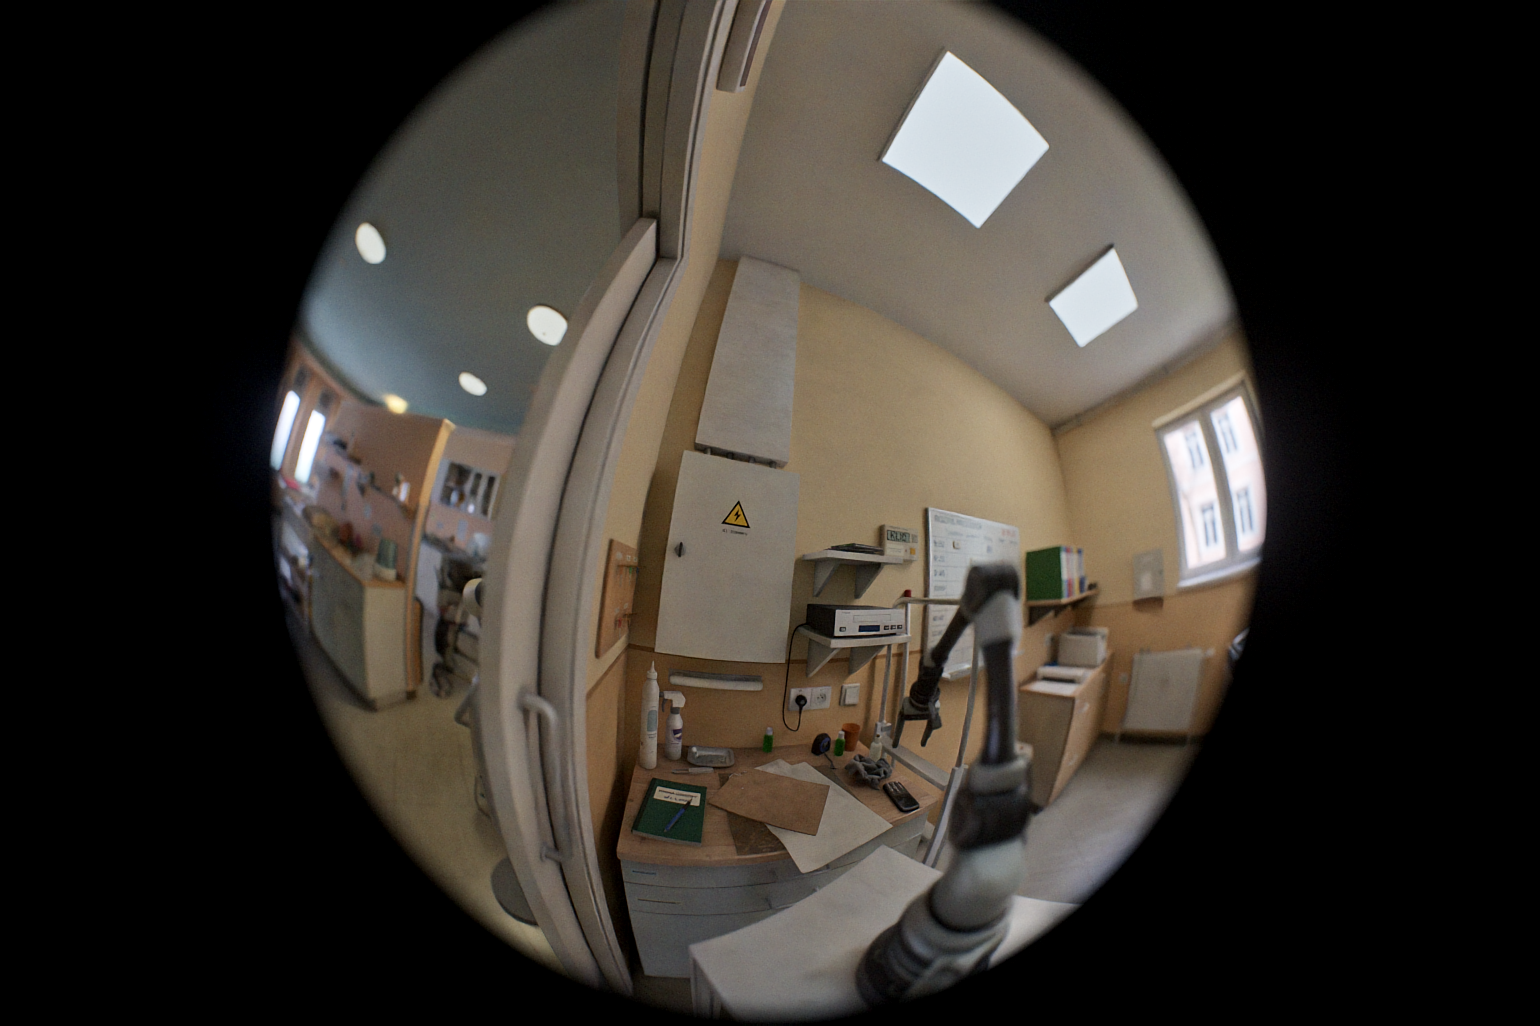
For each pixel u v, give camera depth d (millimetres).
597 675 457
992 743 172
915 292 1334
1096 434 1591
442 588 1176
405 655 732
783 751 767
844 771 642
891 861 252
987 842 101
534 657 290
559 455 350
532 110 353
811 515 1064
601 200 918
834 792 538
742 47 178
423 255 710
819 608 848
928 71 302
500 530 251
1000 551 1319
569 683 309
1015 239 816
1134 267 465
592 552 393
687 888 259
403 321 1112
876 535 1122
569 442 376
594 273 1344
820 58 367
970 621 318
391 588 728
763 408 1054
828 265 1298
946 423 1449
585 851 206
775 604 834
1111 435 1422
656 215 450
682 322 865
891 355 1454
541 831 172
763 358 1116
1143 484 1073
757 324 1159
